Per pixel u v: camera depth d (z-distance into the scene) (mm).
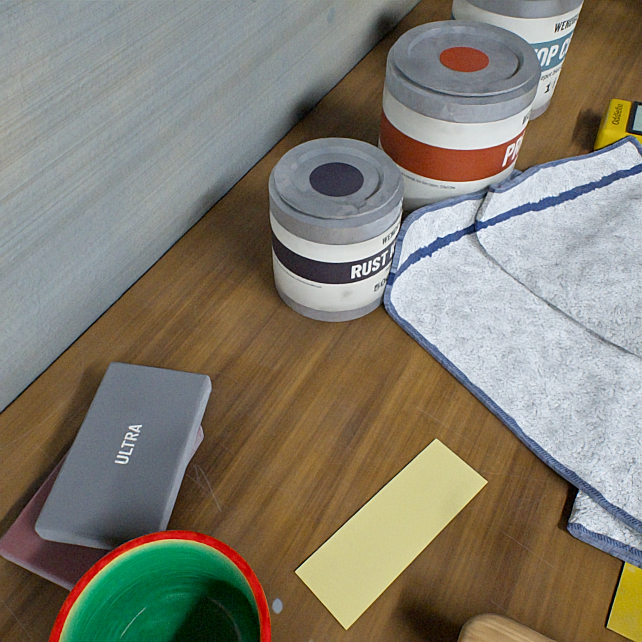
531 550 360
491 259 500
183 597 325
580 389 421
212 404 419
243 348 448
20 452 396
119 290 480
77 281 435
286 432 406
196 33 445
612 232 493
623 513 358
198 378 393
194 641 315
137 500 343
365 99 651
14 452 396
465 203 495
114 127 409
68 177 391
